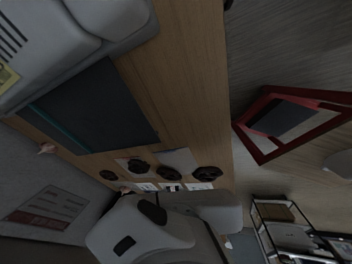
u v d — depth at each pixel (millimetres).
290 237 1414
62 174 469
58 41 104
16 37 107
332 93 389
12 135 371
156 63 173
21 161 377
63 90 192
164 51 161
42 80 155
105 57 145
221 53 151
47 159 437
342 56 640
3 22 100
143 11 98
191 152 307
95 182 586
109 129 242
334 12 543
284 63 703
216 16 129
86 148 300
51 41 105
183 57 162
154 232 83
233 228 147
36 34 102
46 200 411
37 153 415
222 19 130
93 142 287
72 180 497
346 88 737
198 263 70
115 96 183
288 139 1078
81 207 506
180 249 78
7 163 351
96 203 569
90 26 93
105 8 84
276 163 486
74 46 110
